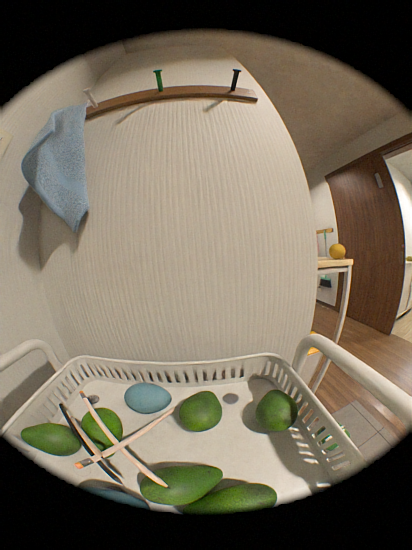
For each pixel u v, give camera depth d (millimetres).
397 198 579
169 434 119
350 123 510
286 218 233
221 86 163
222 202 225
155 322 245
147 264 232
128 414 148
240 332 255
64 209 185
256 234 234
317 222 1905
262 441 96
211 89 165
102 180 207
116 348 249
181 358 257
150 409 143
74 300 233
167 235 228
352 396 417
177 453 85
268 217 231
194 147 208
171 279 237
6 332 110
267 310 252
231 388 218
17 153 86
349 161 962
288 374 175
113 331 244
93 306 236
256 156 215
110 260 228
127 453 54
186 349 255
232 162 216
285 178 223
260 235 235
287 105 588
